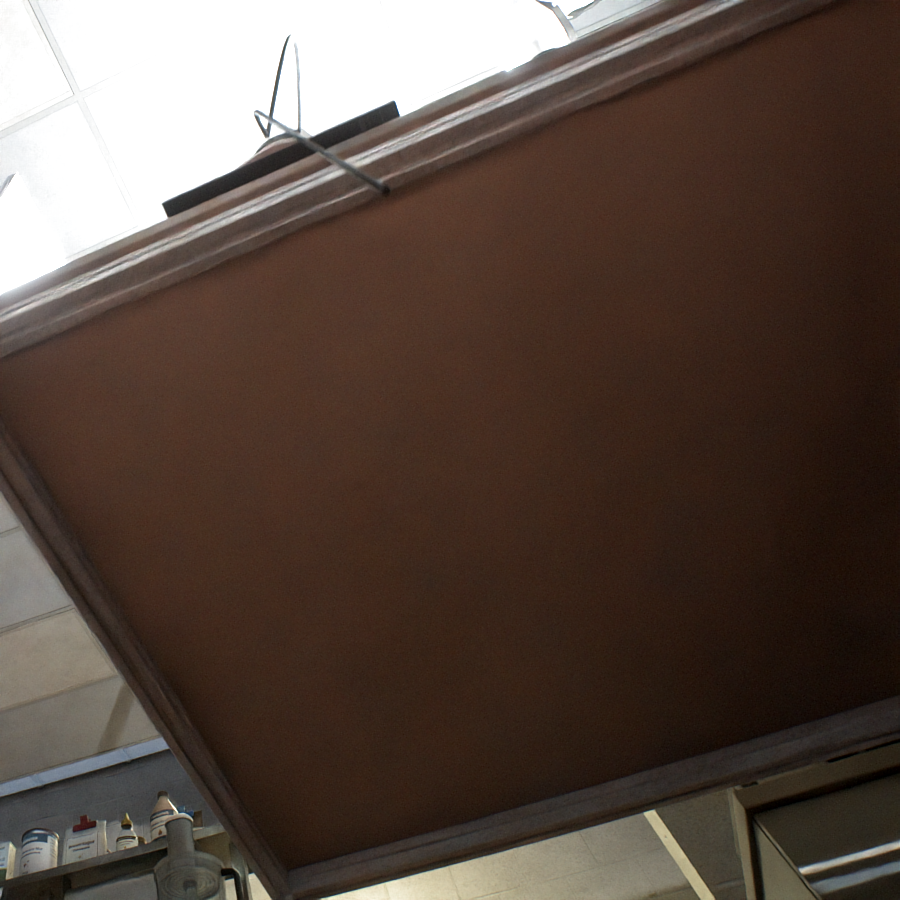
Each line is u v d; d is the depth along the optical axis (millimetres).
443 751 1123
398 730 1103
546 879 3812
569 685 1062
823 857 1098
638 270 798
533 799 1173
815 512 931
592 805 1135
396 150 710
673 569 971
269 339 837
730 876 1488
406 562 967
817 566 969
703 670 1050
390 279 806
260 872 1191
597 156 748
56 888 2292
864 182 754
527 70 716
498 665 1045
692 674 1053
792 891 1149
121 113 2811
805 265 793
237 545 957
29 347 844
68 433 890
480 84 742
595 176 756
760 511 931
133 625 1016
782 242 782
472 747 1119
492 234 784
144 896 2073
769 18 654
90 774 5666
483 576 976
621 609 1001
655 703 1079
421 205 772
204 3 2649
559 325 826
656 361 843
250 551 961
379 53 2709
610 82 681
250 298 817
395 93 2766
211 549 960
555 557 963
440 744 1116
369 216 777
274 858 1215
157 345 841
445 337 833
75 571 925
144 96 2785
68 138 2853
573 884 3739
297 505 930
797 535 947
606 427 880
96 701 4113
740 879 1477
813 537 948
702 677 1056
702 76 714
